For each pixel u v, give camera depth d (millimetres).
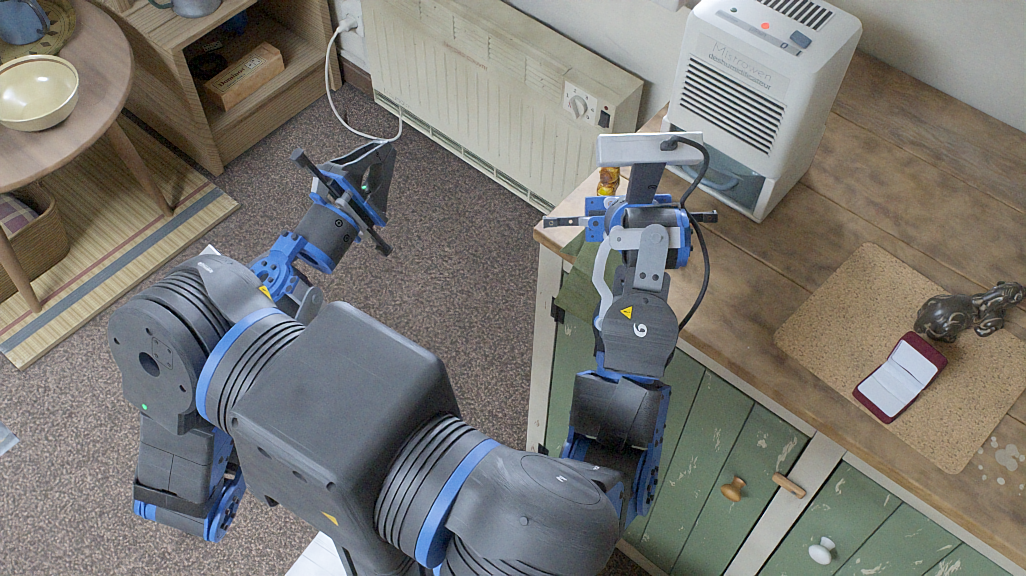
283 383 622
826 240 1210
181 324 672
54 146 1803
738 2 1076
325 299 2151
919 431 1050
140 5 2090
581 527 586
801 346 1111
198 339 680
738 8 1070
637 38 1728
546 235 1207
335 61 2470
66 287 2152
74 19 1986
